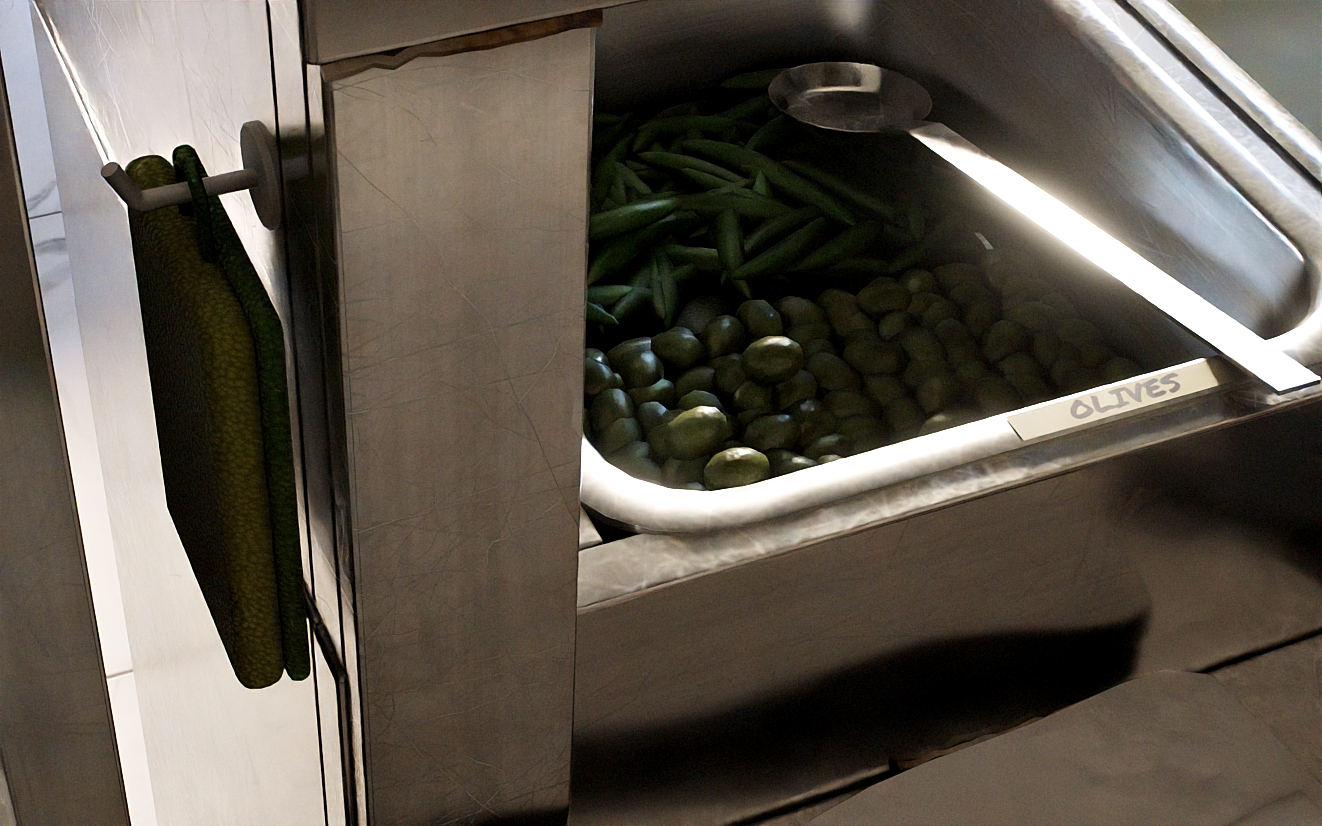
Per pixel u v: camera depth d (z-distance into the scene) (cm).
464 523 52.8
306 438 53.5
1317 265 70.3
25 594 47.6
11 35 246.6
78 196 79.7
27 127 234.4
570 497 53.7
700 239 85.3
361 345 48.1
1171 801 67.3
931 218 85.5
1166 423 64.8
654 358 77.3
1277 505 68.7
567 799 61.1
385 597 53.2
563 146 46.9
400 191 45.9
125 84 65.5
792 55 91.8
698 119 88.3
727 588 60.4
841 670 64.9
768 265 81.3
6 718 49.7
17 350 43.6
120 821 53.3
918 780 65.5
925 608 64.6
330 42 42.8
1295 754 70.5
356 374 48.5
